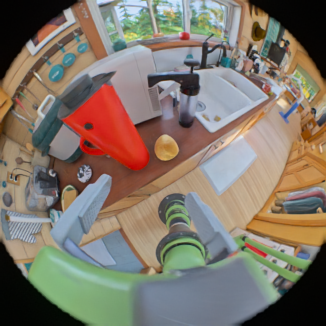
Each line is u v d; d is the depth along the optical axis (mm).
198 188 1167
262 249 109
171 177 754
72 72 252
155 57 436
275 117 1390
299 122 1257
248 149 1230
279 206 760
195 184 1186
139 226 1083
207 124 373
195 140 366
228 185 1121
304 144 621
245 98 431
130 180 343
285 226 336
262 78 417
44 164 393
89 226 53
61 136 255
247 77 539
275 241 347
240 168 1163
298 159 692
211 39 398
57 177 369
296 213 372
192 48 430
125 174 352
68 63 180
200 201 106
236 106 533
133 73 200
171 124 399
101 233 721
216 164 1223
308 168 371
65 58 143
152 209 1142
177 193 1132
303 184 379
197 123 390
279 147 1161
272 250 77
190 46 404
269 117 1400
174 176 793
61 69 175
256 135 1298
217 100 651
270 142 1222
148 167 352
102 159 383
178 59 502
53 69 138
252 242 161
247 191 1059
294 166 743
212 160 1245
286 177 831
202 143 360
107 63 150
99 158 386
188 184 1196
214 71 566
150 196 1079
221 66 582
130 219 1120
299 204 330
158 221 1088
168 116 415
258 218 810
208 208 94
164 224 1070
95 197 66
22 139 214
